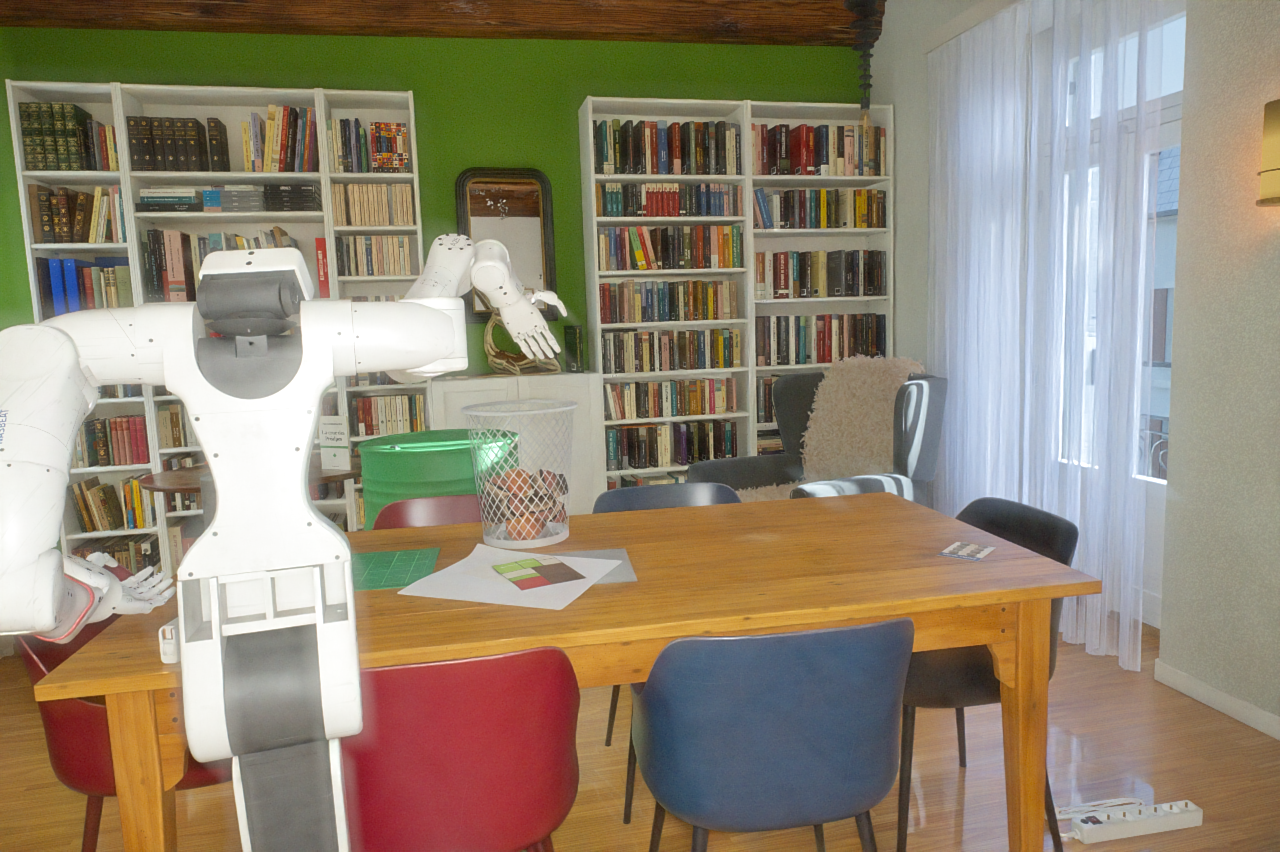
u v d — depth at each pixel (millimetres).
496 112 4111
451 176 4094
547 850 1831
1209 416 2657
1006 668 1714
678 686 1402
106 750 1608
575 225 4261
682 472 4378
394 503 2499
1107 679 2930
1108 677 2946
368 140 3978
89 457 3634
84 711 1587
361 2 3797
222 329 1049
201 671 994
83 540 3795
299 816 1114
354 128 3734
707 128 4111
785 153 4224
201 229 3853
